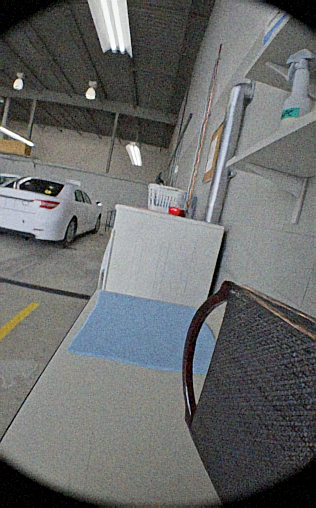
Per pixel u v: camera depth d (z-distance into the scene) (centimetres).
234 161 71.9
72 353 49.1
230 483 23.3
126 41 224.3
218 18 326.2
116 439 31.5
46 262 377.1
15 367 143.3
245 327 27.5
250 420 23.5
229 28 228.7
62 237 478.1
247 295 28.0
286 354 21.1
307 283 62.4
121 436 32.2
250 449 22.3
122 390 41.8
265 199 96.7
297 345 20.1
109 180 1108.5
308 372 18.4
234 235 123.9
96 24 195.0
